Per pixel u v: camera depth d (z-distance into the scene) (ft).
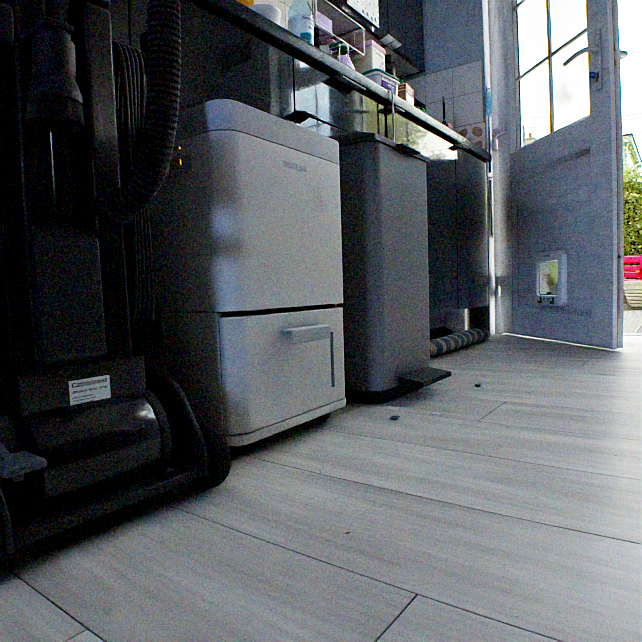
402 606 1.364
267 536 1.793
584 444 2.666
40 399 1.742
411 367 4.151
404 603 1.377
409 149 3.945
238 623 1.313
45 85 1.565
